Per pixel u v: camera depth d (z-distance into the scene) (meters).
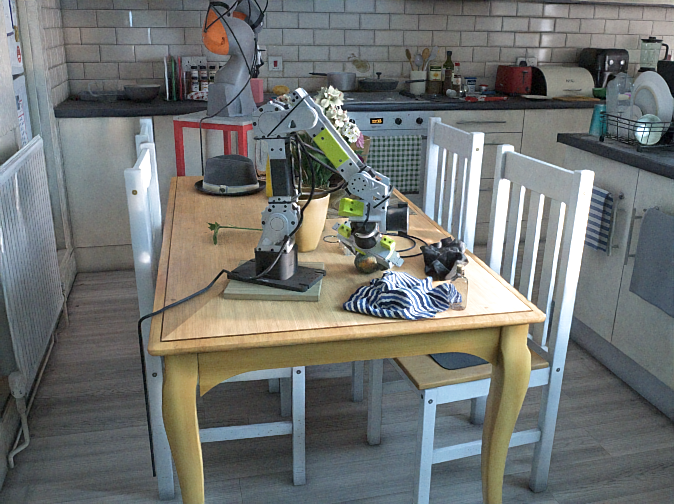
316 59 4.170
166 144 3.543
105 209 3.576
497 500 1.640
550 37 4.504
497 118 3.964
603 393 2.533
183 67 3.964
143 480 2.015
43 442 2.184
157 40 3.907
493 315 1.435
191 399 1.341
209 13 2.996
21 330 2.048
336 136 1.453
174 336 1.311
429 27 4.278
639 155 2.376
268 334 1.333
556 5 4.439
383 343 1.417
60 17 3.698
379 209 1.471
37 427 2.264
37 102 3.164
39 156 2.482
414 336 1.428
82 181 3.499
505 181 2.041
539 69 4.258
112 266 3.696
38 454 2.123
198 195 2.365
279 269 1.525
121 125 3.455
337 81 3.982
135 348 2.826
